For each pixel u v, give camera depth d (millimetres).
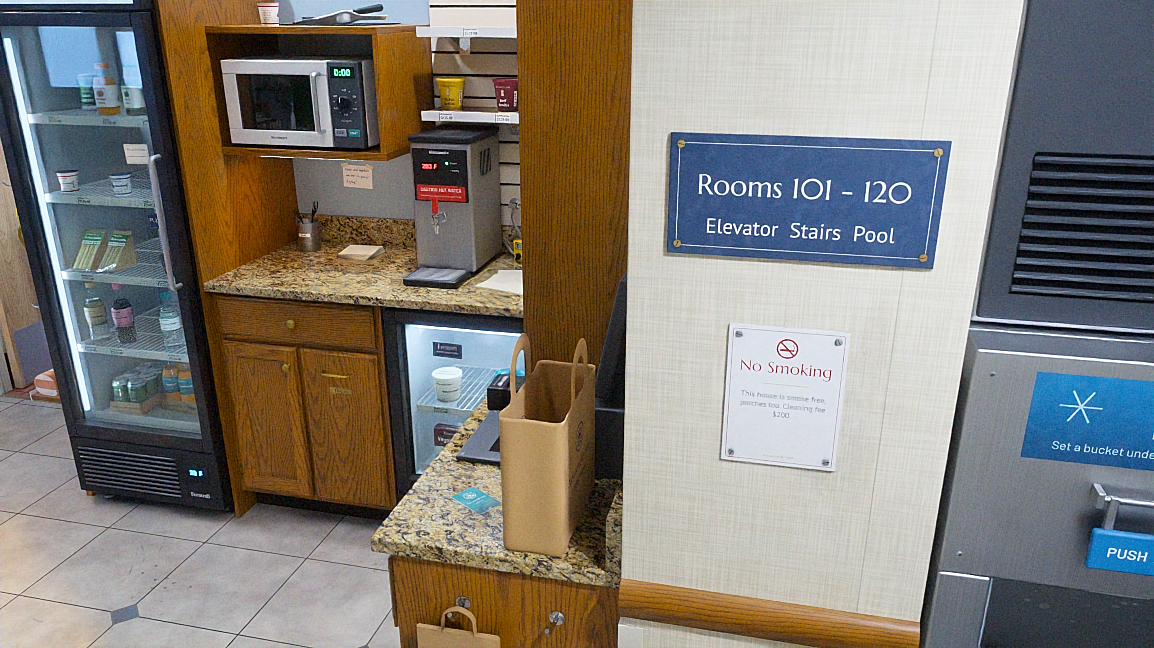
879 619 1295
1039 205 1180
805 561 1298
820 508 1262
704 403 1249
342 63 2748
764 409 1226
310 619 2704
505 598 1509
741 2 1057
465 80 2953
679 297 1204
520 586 1492
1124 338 1223
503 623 1529
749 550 1314
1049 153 1162
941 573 1313
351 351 2913
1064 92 1134
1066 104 1138
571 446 1463
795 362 1192
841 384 1187
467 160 2846
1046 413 1193
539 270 1960
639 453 1302
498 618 1527
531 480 1427
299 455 3091
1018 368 1182
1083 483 1214
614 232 1888
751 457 1256
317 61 2768
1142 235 1168
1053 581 1274
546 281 1965
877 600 1292
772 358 1197
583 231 1904
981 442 1229
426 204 2933
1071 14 1102
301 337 2917
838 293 1150
